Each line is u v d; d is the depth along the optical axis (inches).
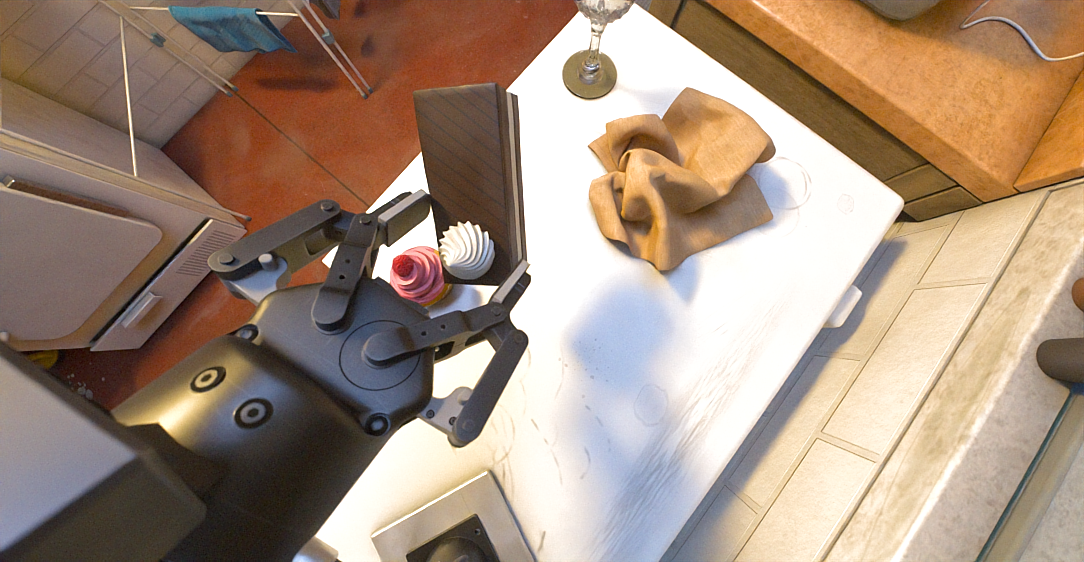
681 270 14.21
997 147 13.79
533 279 14.11
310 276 47.70
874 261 18.43
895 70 14.20
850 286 15.02
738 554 13.55
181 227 40.54
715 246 14.35
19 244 28.56
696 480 13.15
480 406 5.46
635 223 14.20
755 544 13.24
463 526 12.29
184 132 50.38
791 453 14.70
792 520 12.66
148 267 40.33
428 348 5.59
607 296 14.04
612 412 13.45
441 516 12.51
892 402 12.48
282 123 50.66
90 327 39.15
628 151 12.72
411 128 50.69
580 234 14.37
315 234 6.69
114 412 3.38
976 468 9.72
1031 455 9.77
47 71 36.64
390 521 12.87
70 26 35.96
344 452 4.12
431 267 12.07
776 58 16.02
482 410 5.44
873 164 16.92
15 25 33.00
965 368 11.19
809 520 12.13
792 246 14.38
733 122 12.59
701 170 13.38
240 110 50.90
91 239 32.70
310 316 5.18
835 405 14.46
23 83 35.78
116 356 46.06
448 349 6.57
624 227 14.02
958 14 14.60
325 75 51.73
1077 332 10.26
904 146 15.31
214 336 46.52
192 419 3.30
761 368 13.72
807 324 13.96
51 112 35.37
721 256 14.30
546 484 13.09
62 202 29.40
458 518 12.50
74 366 45.83
